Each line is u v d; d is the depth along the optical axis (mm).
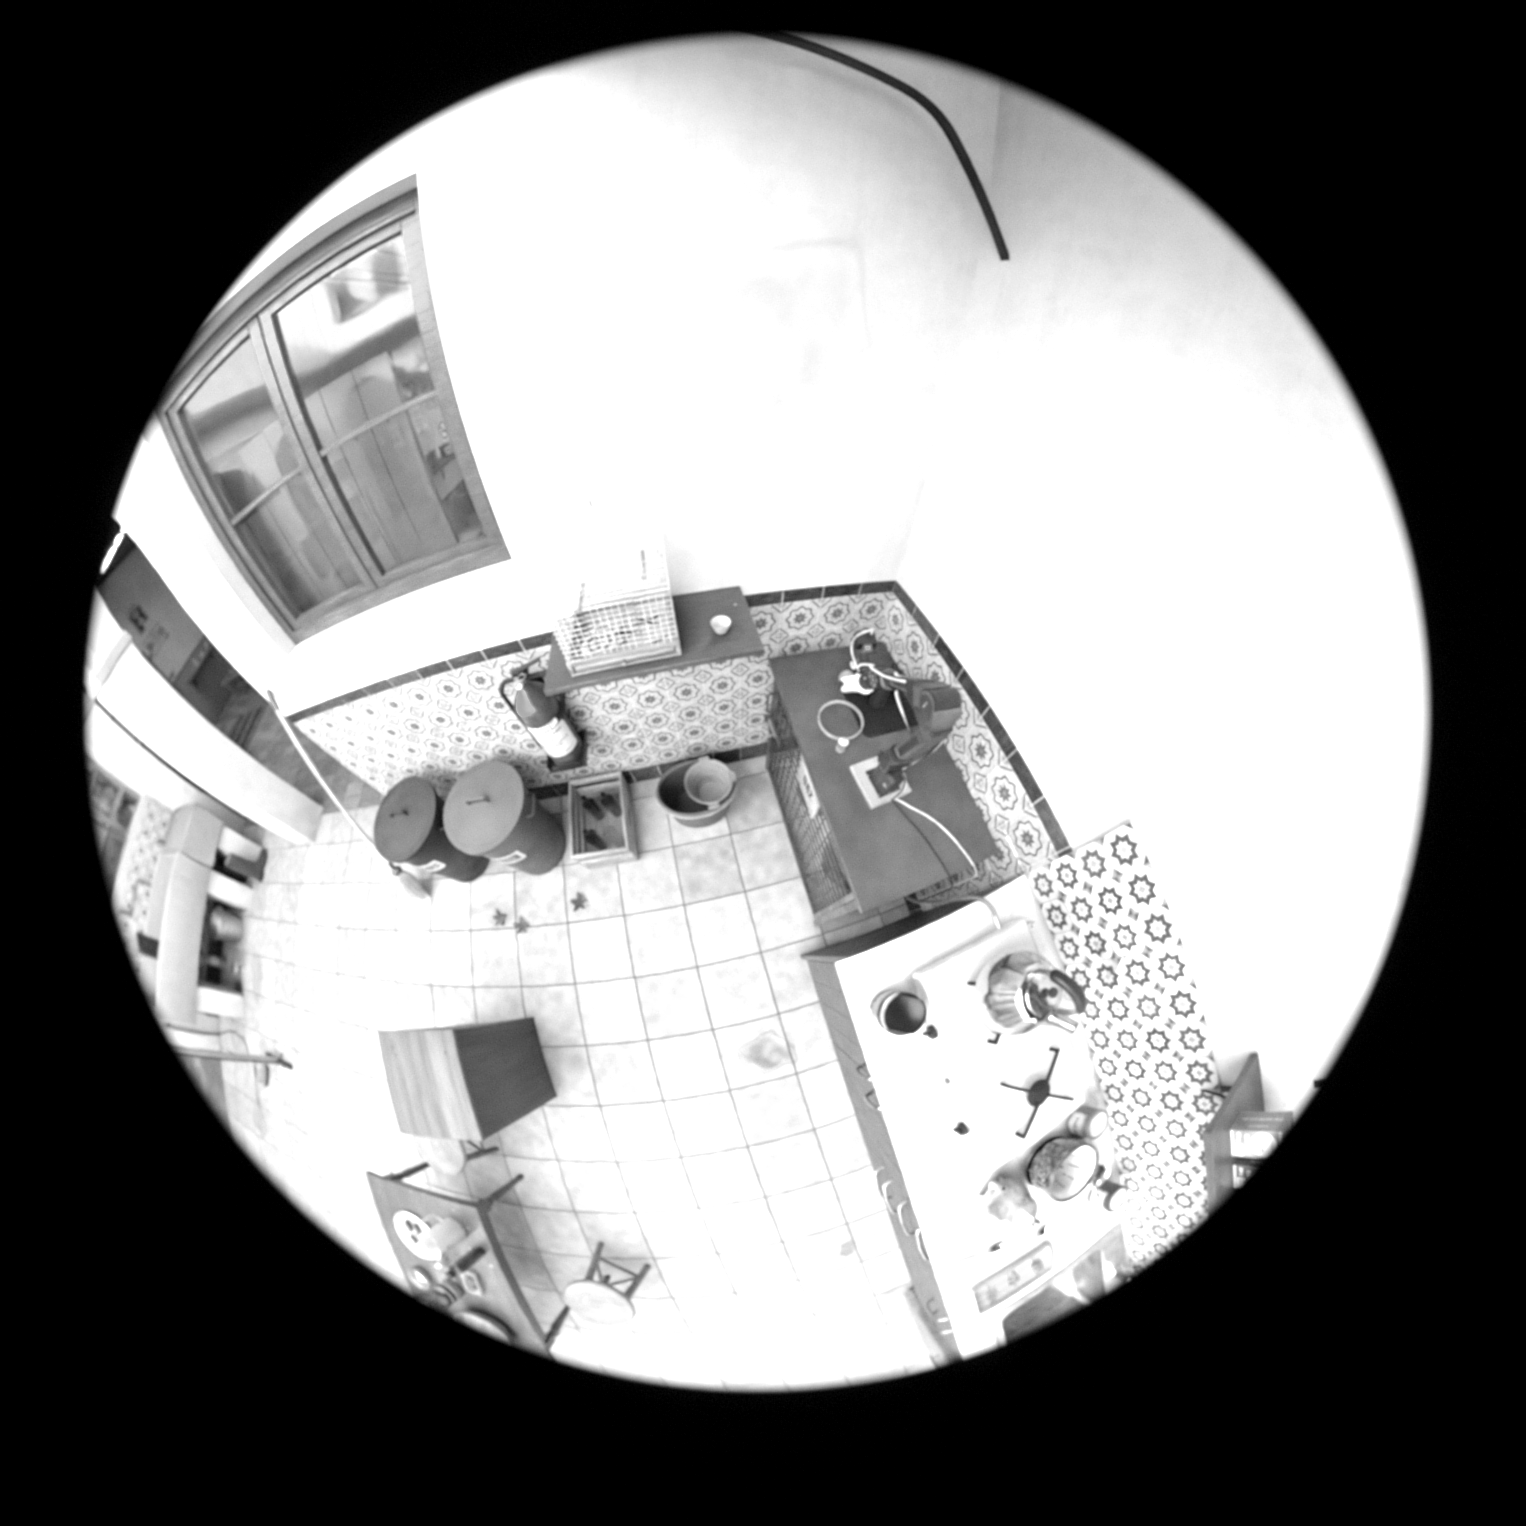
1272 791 228
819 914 1442
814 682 1329
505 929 1435
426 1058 622
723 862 1742
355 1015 918
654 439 725
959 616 1008
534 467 680
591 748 1619
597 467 737
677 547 984
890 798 1052
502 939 1402
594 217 278
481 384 479
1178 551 354
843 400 736
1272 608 208
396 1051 596
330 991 934
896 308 539
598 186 221
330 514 539
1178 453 284
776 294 499
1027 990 486
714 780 1822
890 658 1419
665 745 1758
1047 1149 343
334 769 1802
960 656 1043
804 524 1025
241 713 1978
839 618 1381
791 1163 882
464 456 639
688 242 372
